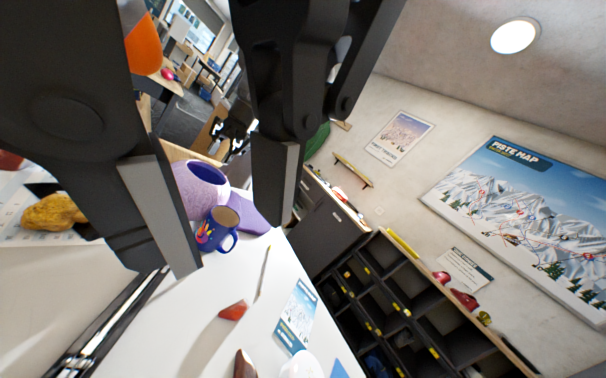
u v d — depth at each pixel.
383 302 1.516
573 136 1.154
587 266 1.008
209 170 0.504
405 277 1.470
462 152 1.476
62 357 0.171
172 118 2.430
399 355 1.155
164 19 4.819
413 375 1.092
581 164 1.113
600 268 0.984
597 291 0.972
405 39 1.479
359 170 1.969
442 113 1.633
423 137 1.670
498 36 1.017
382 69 2.009
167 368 0.227
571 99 1.010
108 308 0.224
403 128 1.802
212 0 4.944
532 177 1.211
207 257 0.391
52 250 0.237
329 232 1.528
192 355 0.253
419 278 1.416
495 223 1.258
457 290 1.202
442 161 1.542
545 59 0.953
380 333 1.195
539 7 0.824
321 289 1.570
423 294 1.318
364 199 1.857
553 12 0.807
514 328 1.108
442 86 1.593
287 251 0.633
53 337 0.189
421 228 1.511
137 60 0.433
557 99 1.057
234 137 0.412
